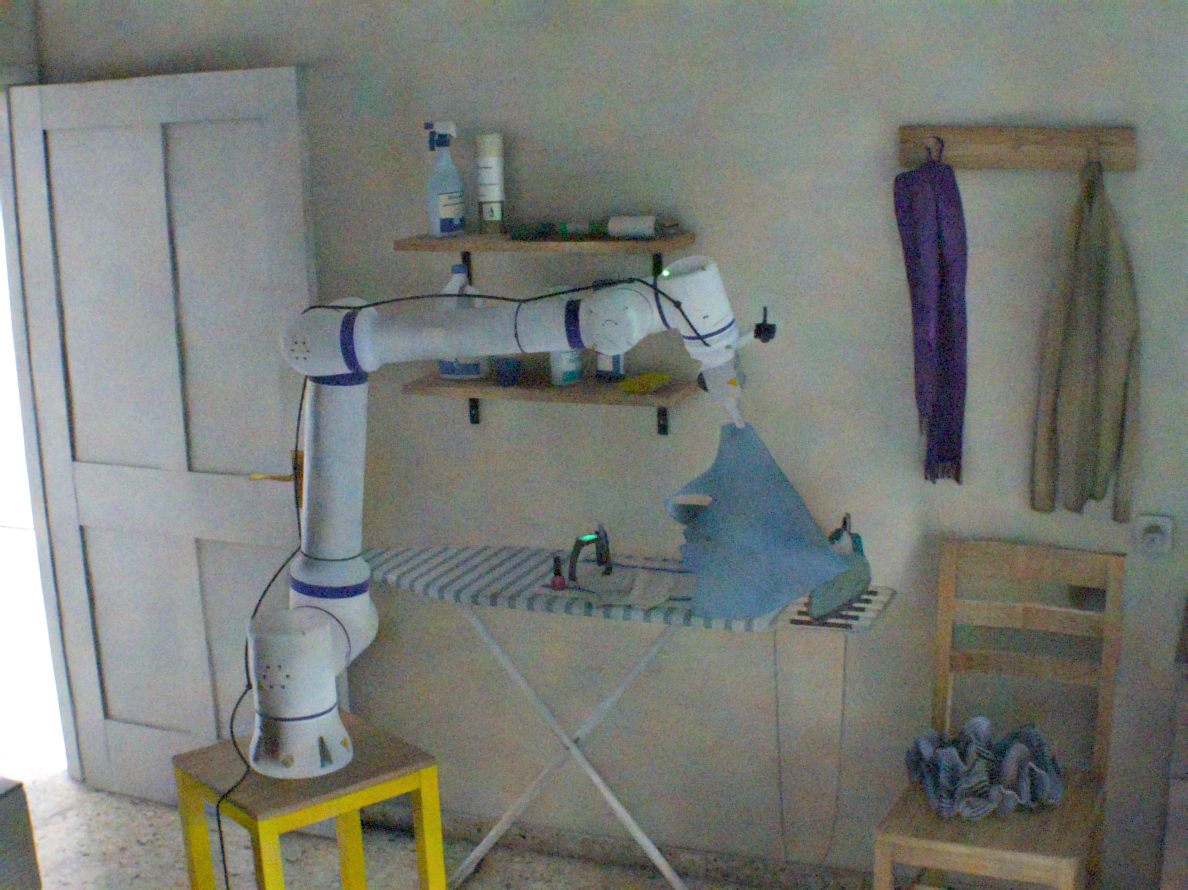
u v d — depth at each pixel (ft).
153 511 14.303
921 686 12.368
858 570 11.549
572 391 12.306
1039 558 11.585
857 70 11.535
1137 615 11.600
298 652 10.094
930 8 11.233
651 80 12.142
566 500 13.183
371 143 13.155
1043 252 11.312
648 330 9.682
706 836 13.371
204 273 13.580
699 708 13.135
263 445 13.712
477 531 13.561
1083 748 11.970
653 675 13.229
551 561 12.533
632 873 13.573
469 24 12.600
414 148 13.017
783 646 12.737
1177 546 11.380
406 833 14.438
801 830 13.025
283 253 13.166
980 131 11.235
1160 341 11.124
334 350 9.805
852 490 12.246
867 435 12.108
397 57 12.898
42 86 13.816
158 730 14.869
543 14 12.350
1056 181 11.166
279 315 13.310
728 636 12.899
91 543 14.752
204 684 14.509
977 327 11.614
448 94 12.800
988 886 12.504
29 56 14.165
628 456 12.890
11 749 16.375
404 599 13.985
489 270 12.999
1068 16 10.875
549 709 13.674
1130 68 10.791
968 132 11.269
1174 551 11.396
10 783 11.530
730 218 12.148
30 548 23.617
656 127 12.210
